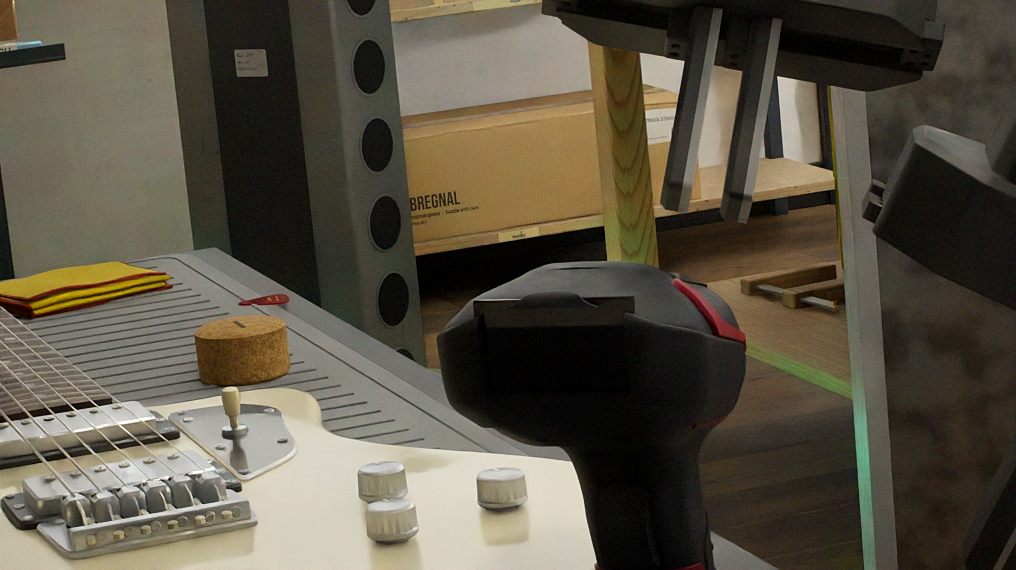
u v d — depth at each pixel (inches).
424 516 43.61
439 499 44.43
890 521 106.50
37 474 48.06
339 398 58.81
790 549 152.37
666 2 36.68
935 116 103.31
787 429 175.80
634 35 37.68
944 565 106.69
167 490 44.35
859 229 104.36
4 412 50.93
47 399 51.50
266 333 60.58
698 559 34.48
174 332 66.44
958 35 102.65
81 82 222.51
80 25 221.77
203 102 138.83
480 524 42.93
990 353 104.92
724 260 226.17
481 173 220.25
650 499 33.78
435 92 232.08
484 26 232.56
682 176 35.85
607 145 173.77
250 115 137.37
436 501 44.34
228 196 139.15
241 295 69.64
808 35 37.31
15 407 51.02
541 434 32.46
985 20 102.47
